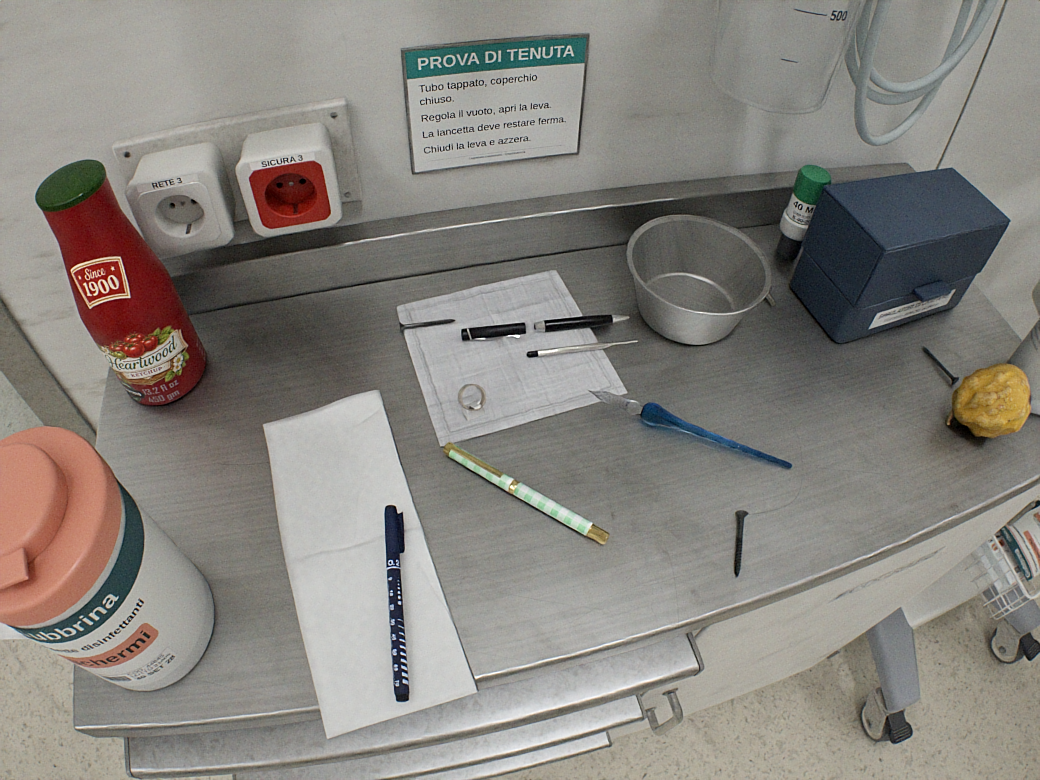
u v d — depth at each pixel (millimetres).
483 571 422
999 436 503
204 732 365
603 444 495
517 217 600
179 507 438
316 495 453
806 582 420
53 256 510
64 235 373
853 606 625
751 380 541
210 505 442
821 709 1114
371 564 420
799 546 437
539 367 543
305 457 474
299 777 521
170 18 403
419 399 517
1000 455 489
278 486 456
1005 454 489
